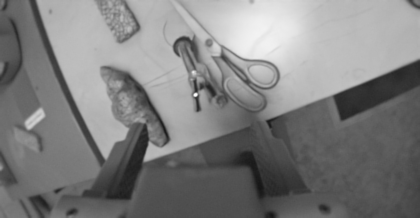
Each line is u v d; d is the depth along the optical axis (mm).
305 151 1295
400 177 1171
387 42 230
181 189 50
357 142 1193
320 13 245
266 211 68
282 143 125
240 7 268
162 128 327
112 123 372
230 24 277
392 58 234
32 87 406
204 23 285
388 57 235
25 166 512
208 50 286
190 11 284
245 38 278
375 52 239
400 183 1181
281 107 294
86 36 334
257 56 282
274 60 278
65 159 441
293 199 72
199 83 239
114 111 305
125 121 309
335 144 1234
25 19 361
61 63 365
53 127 421
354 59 250
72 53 352
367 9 226
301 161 1320
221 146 1087
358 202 1301
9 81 428
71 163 438
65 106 392
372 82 1069
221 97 286
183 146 349
